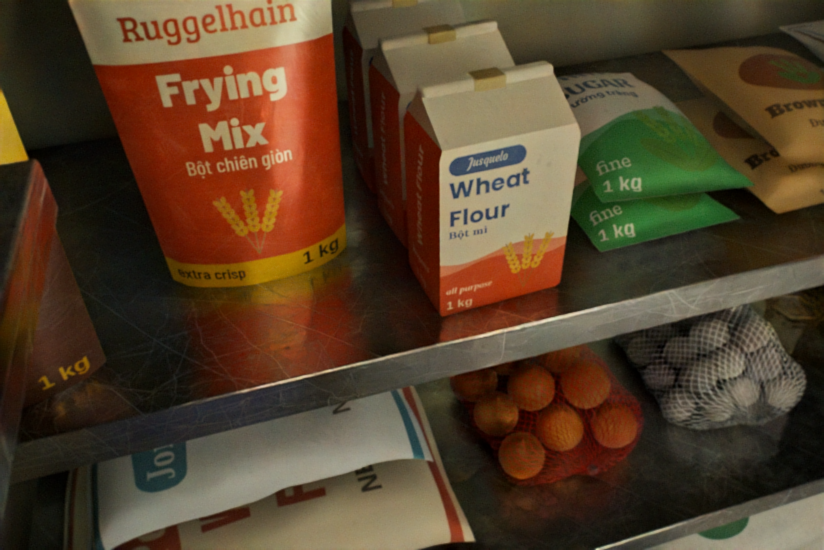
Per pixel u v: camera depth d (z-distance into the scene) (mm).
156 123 496
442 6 634
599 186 563
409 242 579
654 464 917
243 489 714
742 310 965
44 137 809
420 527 774
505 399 933
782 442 937
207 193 530
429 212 501
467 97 477
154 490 696
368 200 690
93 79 786
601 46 948
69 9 736
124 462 712
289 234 570
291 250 581
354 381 525
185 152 510
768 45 965
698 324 947
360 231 648
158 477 703
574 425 901
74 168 762
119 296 587
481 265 526
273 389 506
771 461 914
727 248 608
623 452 931
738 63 673
